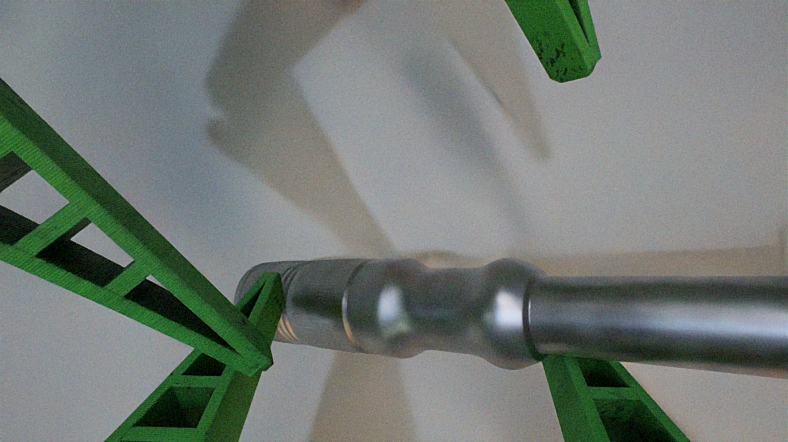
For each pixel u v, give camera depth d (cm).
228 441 8.6
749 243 18.7
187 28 21.7
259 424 18.4
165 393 8.5
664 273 18.6
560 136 19.8
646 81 20.1
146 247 6.5
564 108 20.1
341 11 21.4
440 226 19.4
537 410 17.9
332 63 21.0
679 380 17.9
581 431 8.2
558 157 19.7
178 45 21.5
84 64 21.6
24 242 5.9
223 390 8.5
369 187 19.9
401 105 20.5
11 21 22.2
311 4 21.6
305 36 21.3
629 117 19.8
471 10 21.1
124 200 7.3
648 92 20.0
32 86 21.5
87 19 22.0
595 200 19.3
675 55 20.2
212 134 20.7
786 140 19.3
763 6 20.4
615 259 18.8
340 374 18.5
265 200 20.0
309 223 19.7
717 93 19.8
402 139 20.2
